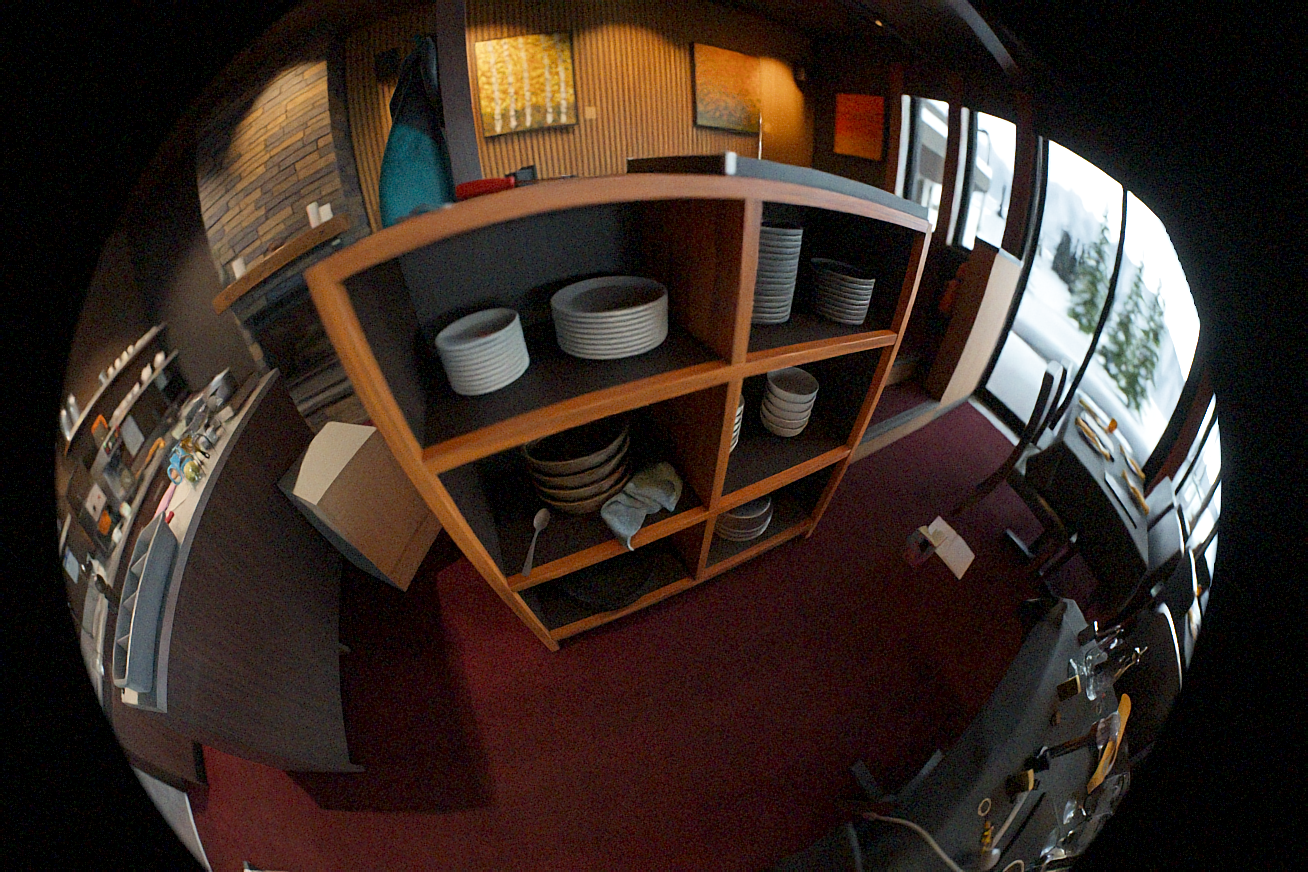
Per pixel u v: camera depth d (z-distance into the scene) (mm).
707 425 741
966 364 1602
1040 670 299
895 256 607
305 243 1121
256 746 364
